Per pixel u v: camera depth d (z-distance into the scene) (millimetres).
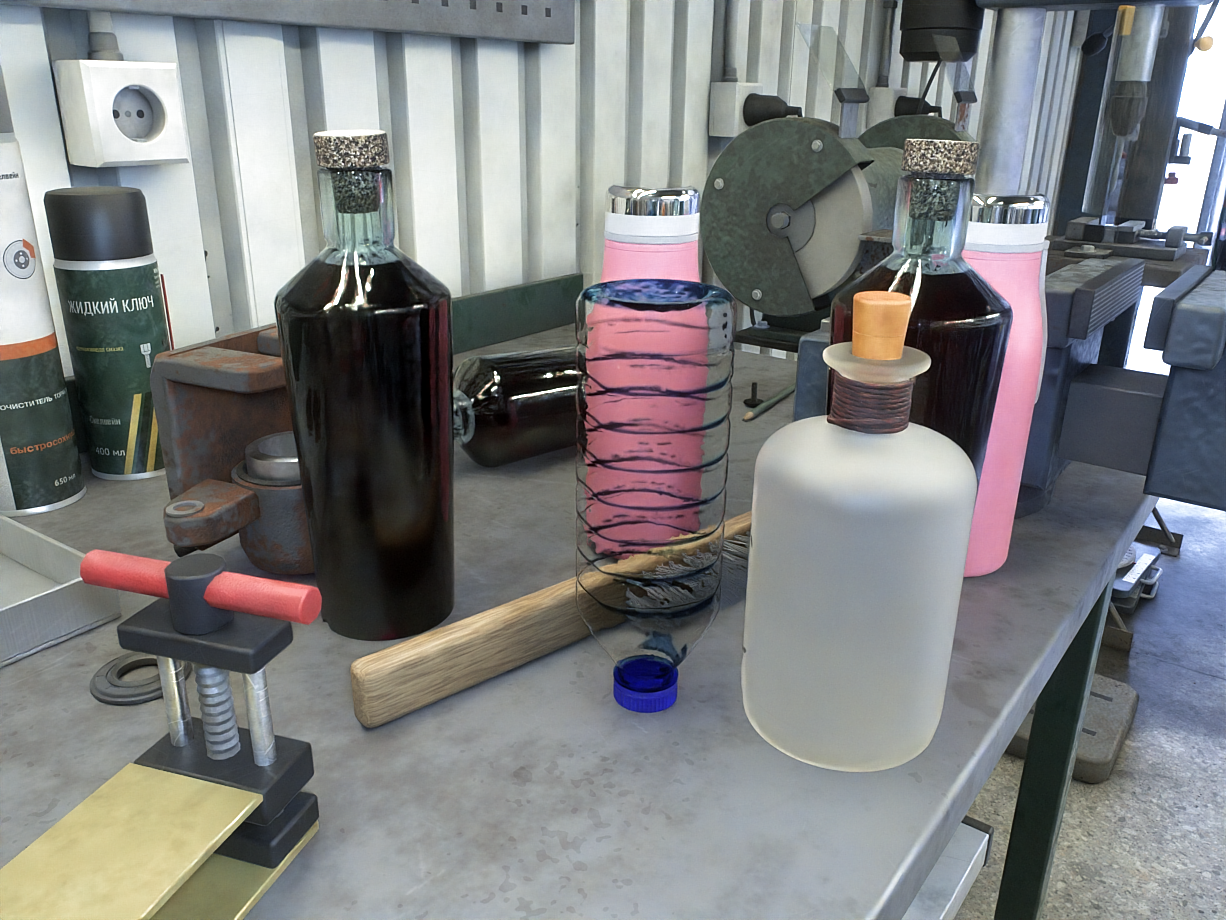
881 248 1145
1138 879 1565
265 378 509
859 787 405
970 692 471
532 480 722
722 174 1190
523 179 1143
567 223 1199
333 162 441
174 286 816
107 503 672
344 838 374
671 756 422
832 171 1105
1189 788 1774
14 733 432
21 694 460
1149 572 2554
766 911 343
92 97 689
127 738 430
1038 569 595
